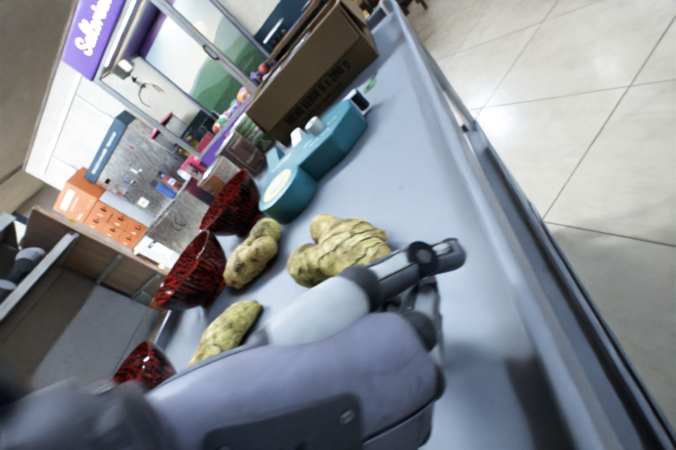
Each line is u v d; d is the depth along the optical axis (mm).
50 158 3477
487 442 123
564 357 109
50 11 3142
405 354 90
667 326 705
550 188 1101
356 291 101
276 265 357
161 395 74
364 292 104
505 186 623
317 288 102
